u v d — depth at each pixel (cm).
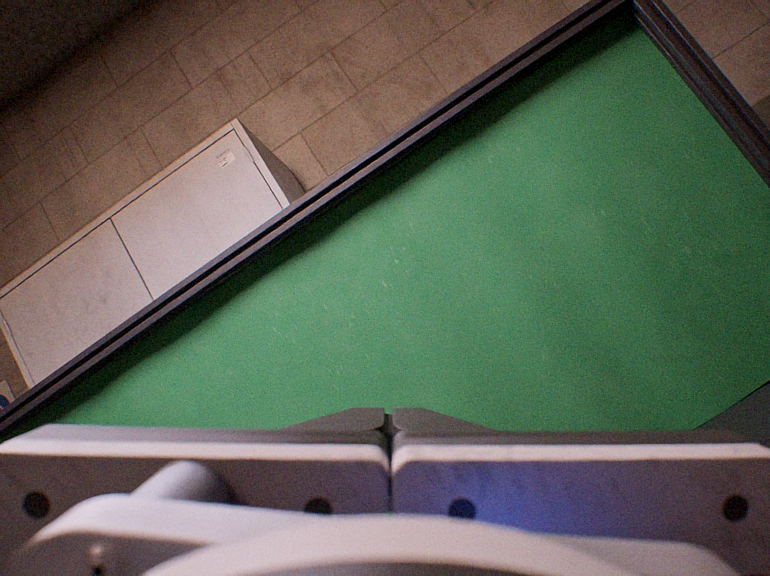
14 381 181.2
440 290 94.4
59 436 5.4
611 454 5.1
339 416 11.2
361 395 94.9
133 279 131.7
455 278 94.3
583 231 91.2
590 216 91.1
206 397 100.0
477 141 95.9
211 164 131.6
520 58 92.0
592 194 91.4
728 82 85.0
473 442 5.5
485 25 168.4
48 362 133.1
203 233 130.0
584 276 90.7
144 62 186.1
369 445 5.4
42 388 101.1
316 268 98.6
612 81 92.7
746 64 155.0
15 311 136.1
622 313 88.9
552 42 90.4
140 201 133.6
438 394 92.5
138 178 181.6
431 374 93.0
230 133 131.7
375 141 169.9
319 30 177.0
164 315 98.0
